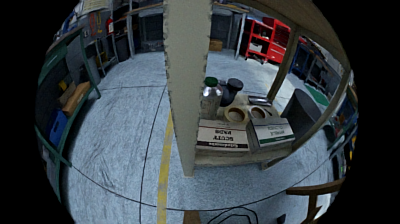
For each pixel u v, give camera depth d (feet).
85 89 2.169
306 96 1.566
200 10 0.194
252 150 1.212
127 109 2.661
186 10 0.194
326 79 5.220
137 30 5.252
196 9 0.192
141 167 1.769
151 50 5.630
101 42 3.439
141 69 4.127
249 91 3.462
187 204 1.413
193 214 1.184
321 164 1.500
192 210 1.339
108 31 3.382
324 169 1.310
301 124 1.268
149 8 2.945
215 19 5.066
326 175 1.091
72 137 1.749
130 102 2.835
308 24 0.337
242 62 5.185
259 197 1.429
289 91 3.953
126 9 3.642
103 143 1.933
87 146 1.759
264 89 3.675
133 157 1.872
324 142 2.055
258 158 1.190
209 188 1.627
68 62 1.609
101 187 1.253
